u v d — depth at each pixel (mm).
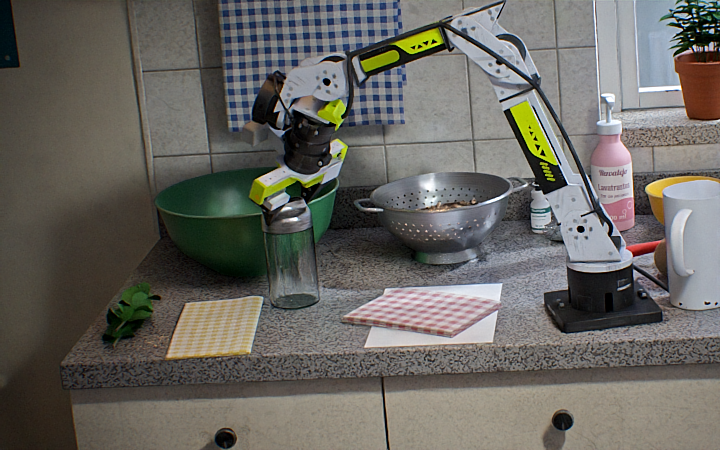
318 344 2502
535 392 2486
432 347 2459
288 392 2511
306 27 2917
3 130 3061
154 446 2548
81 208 3091
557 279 2704
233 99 2955
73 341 3161
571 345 2440
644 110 3089
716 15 2944
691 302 2525
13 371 3185
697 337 2425
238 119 2964
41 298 3142
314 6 2904
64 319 3151
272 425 2527
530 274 2737
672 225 2459
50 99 3040
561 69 2962
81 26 3001
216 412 2527
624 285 2502
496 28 2491
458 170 3022
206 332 2576
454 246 2794
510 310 2583
